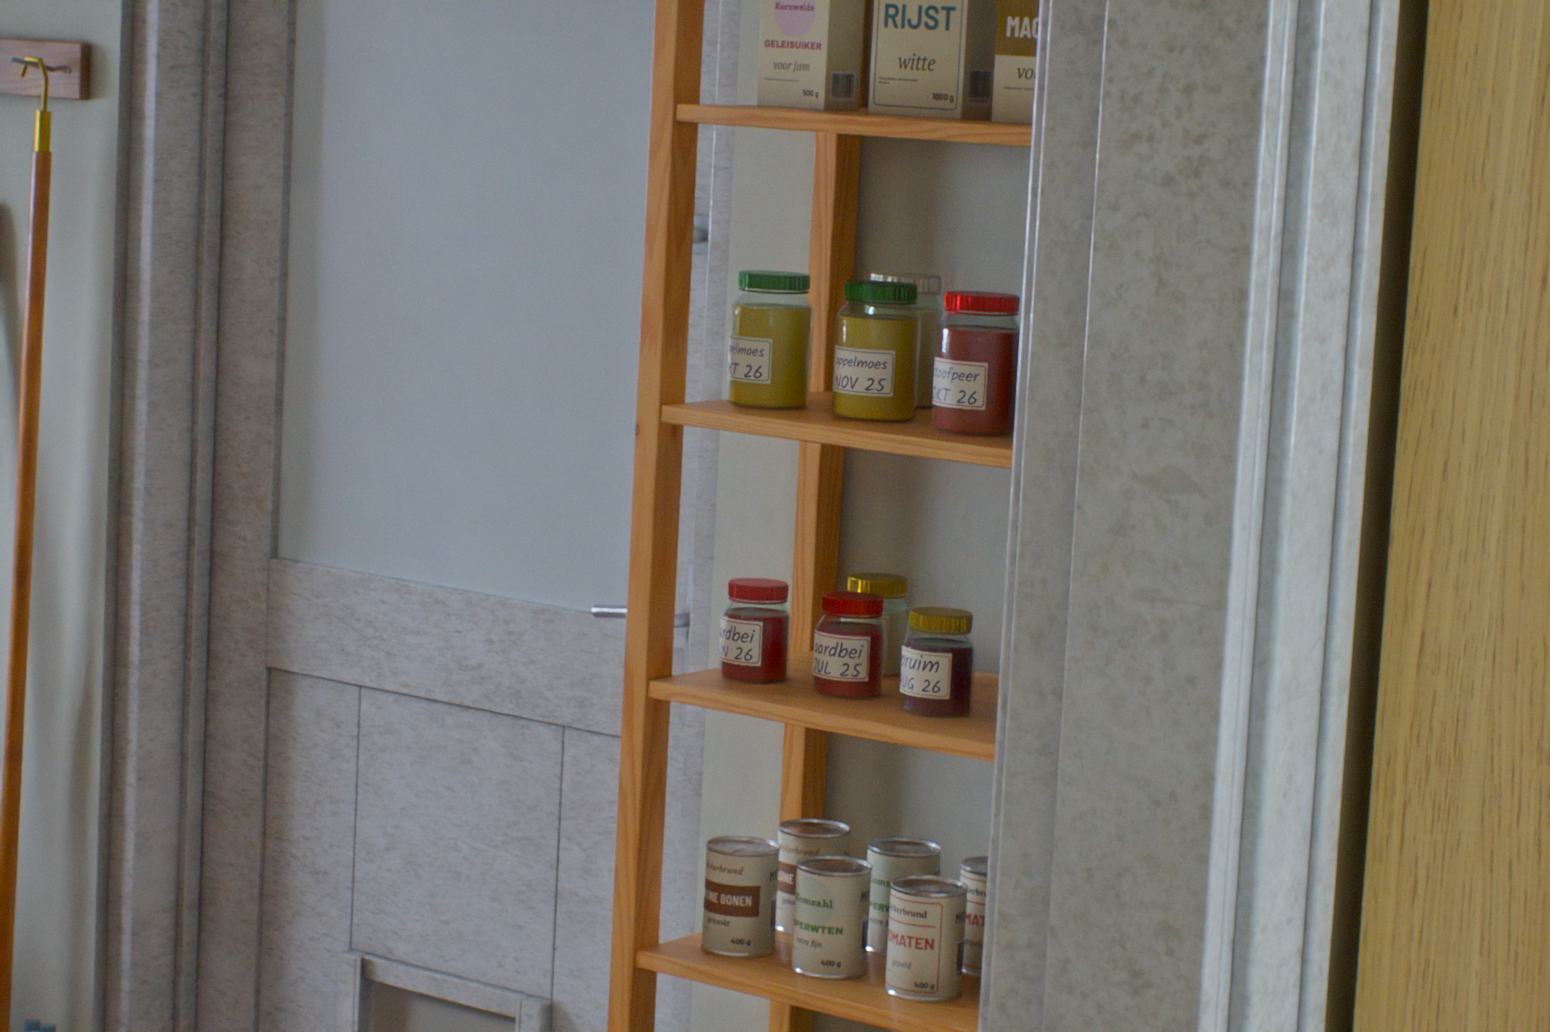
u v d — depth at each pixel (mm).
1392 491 1464
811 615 3917
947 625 3560
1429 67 1410
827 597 3644
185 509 4663
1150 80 1366
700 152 4179
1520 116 1389
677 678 3711
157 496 4620
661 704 3719
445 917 4511
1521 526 1401
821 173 3865
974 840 3869
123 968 4688
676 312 3662
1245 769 1387
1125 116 1374
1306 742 1404
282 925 4679
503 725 4431
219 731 4709
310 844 4638
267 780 4675
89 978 4698
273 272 4591
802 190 3938
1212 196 1354
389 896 4564
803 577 3919
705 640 4088
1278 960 1406
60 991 4733
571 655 4349
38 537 4693
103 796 4669
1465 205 1405
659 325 3649
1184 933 1385
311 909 4646
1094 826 1405
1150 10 1364
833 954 3649
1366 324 1392
